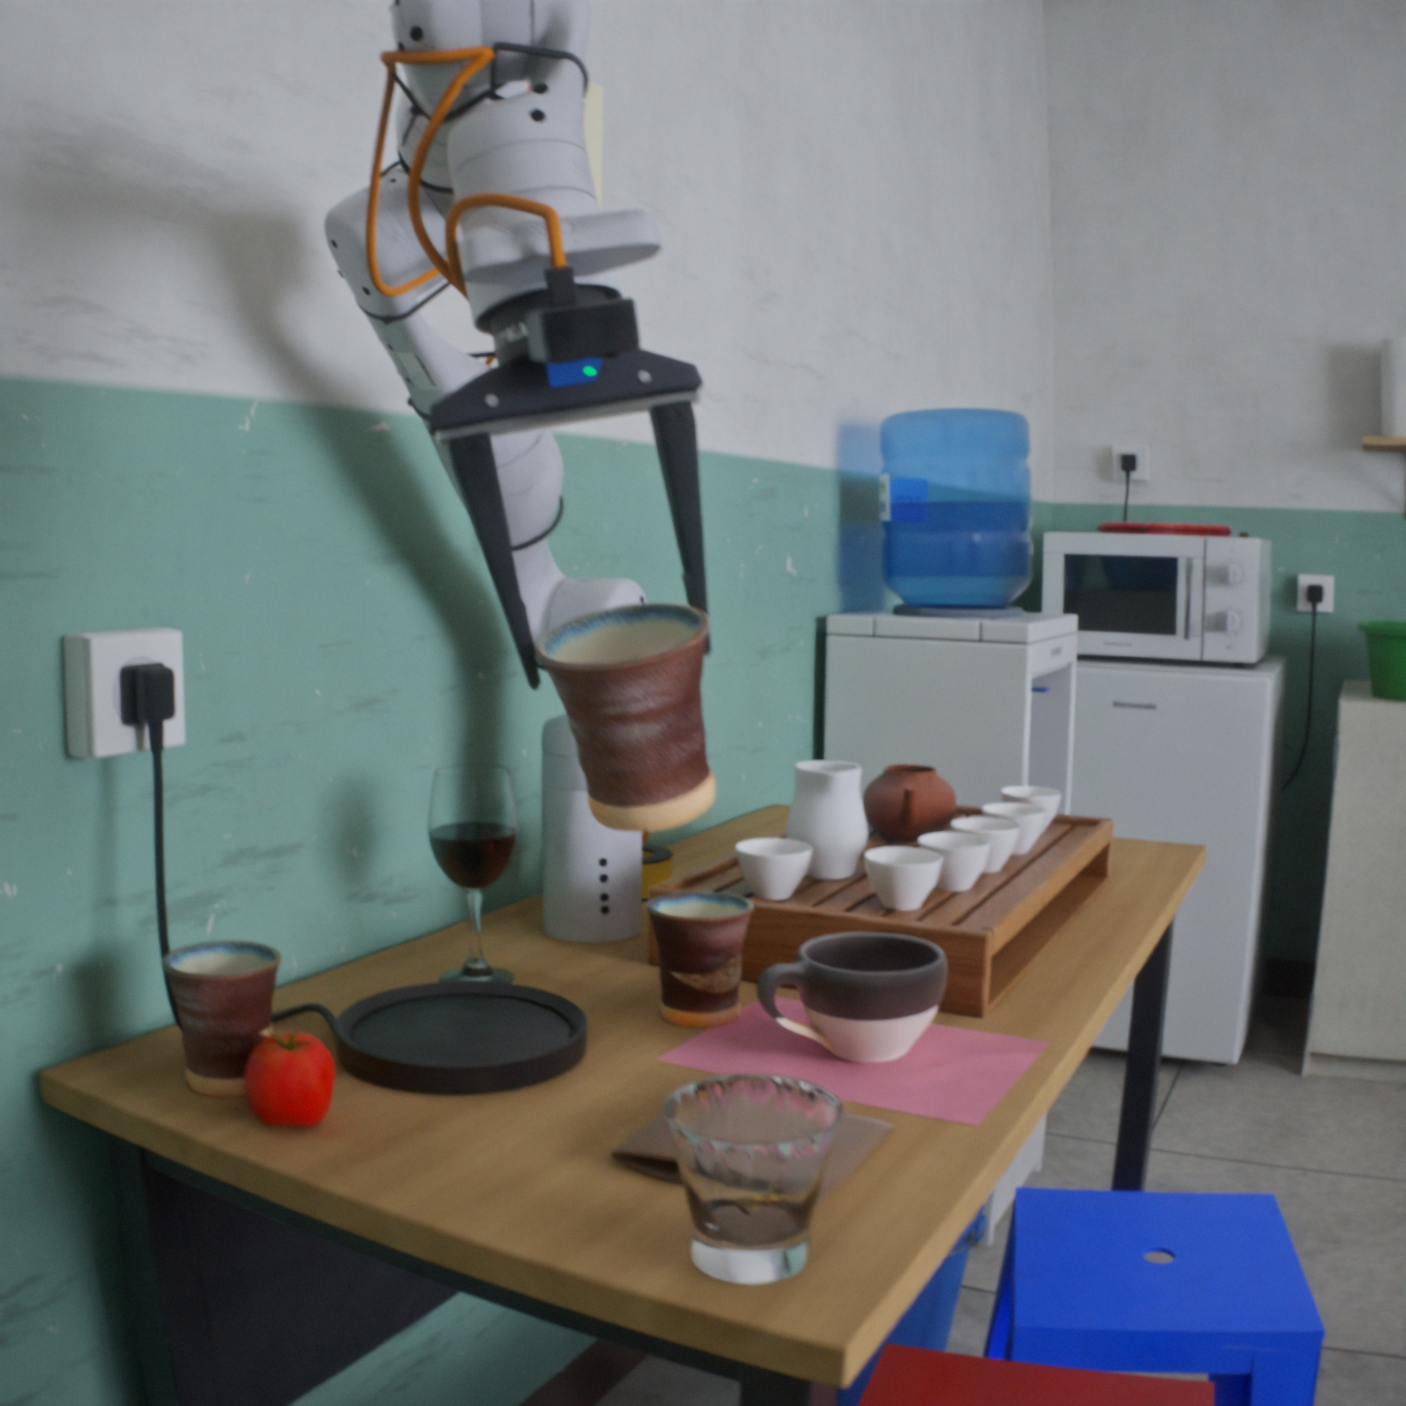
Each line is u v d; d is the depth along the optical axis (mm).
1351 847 2511
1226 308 3038
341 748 1145
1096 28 3103
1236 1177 2167
